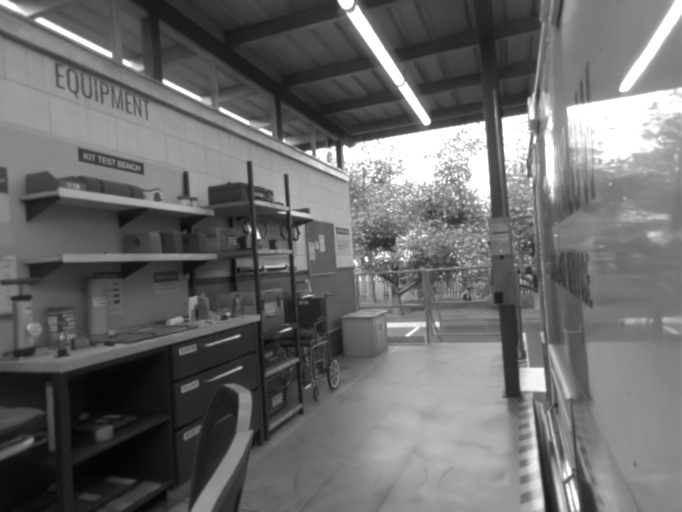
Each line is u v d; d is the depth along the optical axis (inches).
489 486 96.08
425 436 125.16
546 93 69.40
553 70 57.74
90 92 111.10
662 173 19.40
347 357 238.80
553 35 55.20
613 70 26.63
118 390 100.18
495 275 156.23
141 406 97.99
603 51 28.89
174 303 131.18
